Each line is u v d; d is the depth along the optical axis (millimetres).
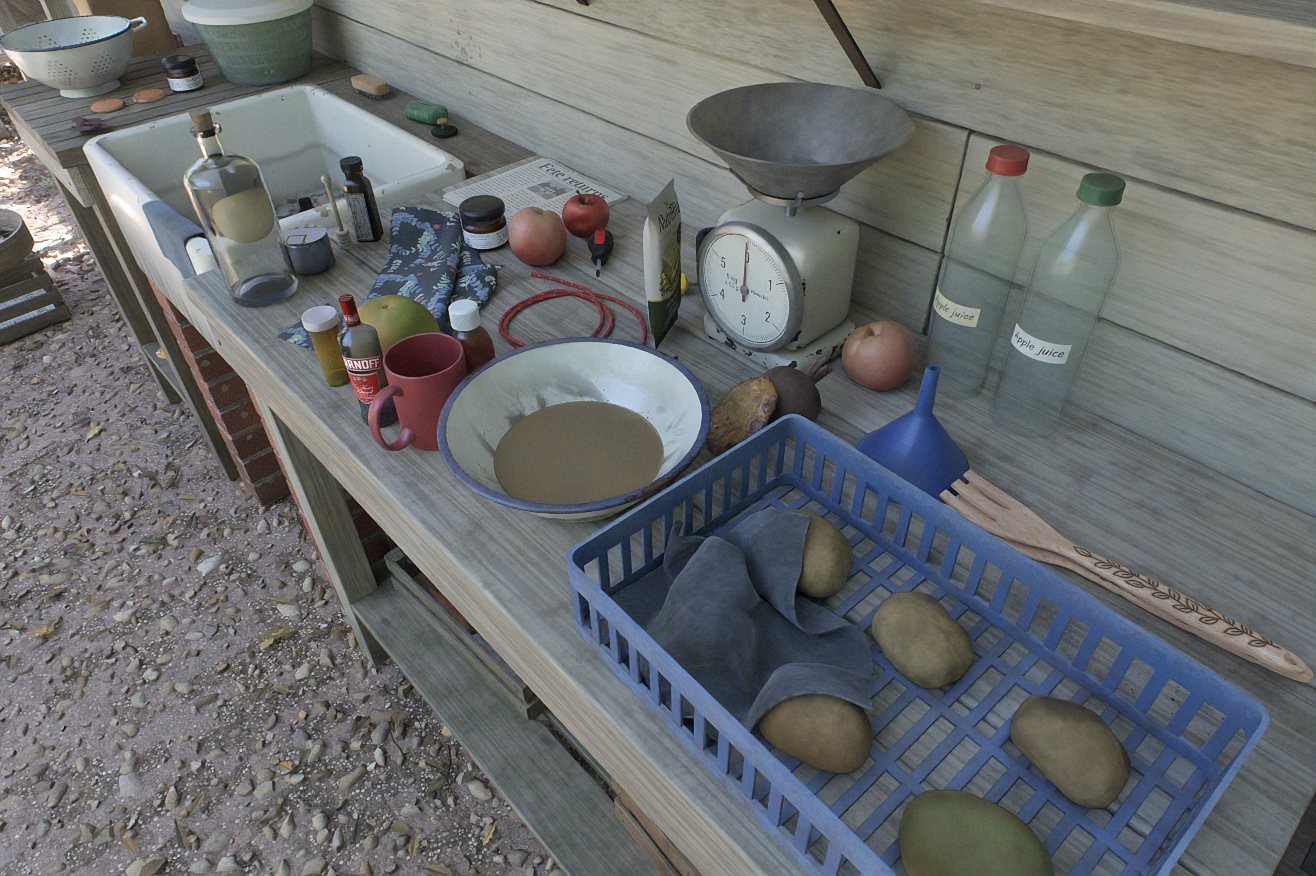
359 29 1792
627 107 1268
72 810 1497
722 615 658
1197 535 781
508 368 878
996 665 677
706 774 616
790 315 900
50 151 1594
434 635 1514
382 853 1430
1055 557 755
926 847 530
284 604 1829
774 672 653
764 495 829
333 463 1001
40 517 2057
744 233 895
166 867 1420
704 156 1193
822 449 778
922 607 660
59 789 1518
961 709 652
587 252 1217
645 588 741
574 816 1260
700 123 887
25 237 2600
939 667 626
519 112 1486
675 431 838
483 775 1533
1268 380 776
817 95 943
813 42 972
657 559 755
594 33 1247
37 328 2675
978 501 798
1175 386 844
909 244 1003
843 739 581
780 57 1016
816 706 599
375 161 1632
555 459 832
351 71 1867
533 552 783
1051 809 591
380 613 1554
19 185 3568
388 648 1495
